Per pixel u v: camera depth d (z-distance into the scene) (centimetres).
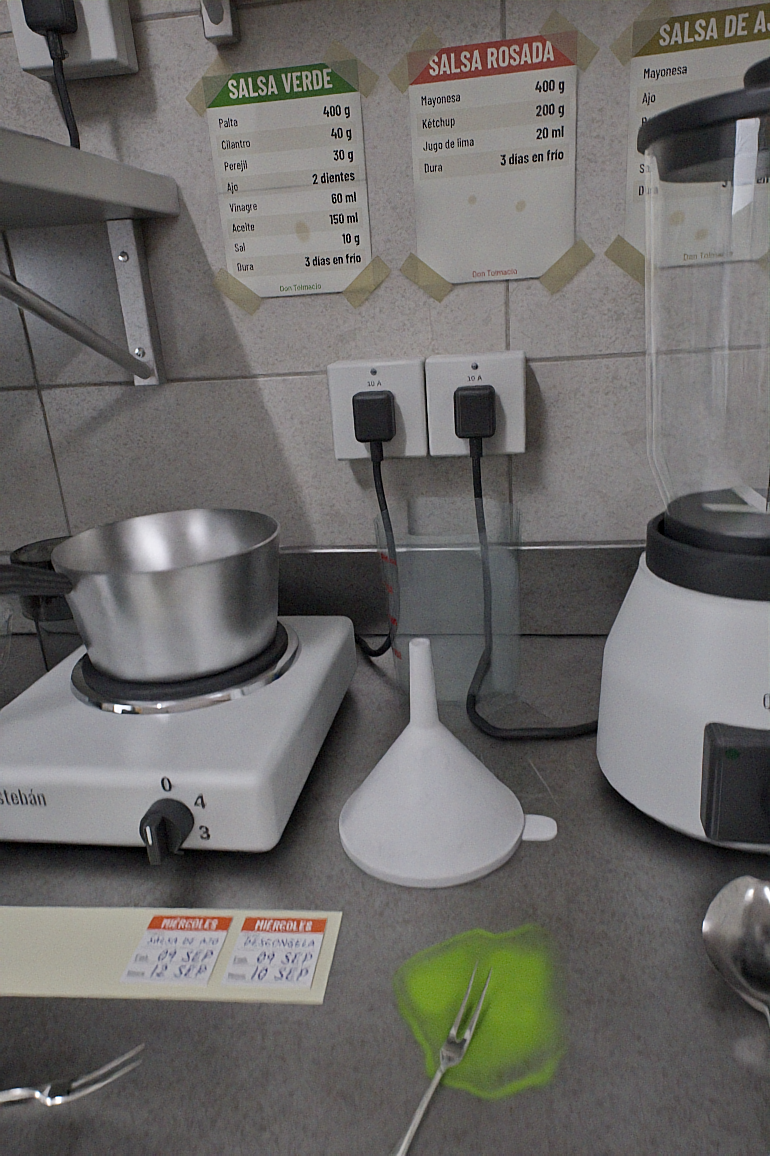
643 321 68.4
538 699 65.4
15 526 84.7
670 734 45.6
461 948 41.3
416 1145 32.3
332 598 79.2
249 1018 38.4
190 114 68.6
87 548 61.8
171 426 78.2
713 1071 34.4
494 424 67.2
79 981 41.1
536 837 48.9
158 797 47.4
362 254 69.9
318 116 66.9
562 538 75.8
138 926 44.4
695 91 62.3
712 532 44.1
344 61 65.3
